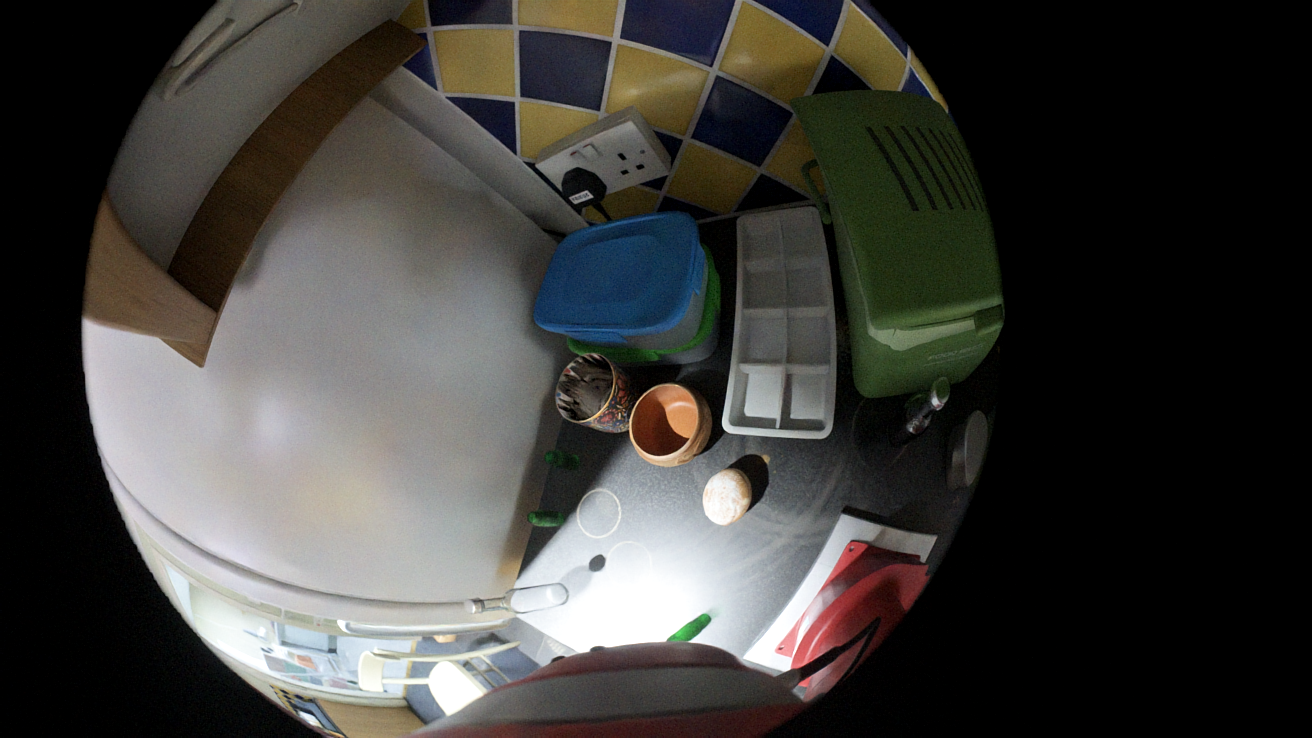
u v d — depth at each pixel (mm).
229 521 188
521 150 424
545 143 403
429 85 336
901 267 86
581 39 249
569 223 564
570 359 575
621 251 354
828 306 255
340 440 309
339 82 209
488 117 378
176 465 151
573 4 209
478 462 433
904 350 110
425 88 340
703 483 305
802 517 212
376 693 1115
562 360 561
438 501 384
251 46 66
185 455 165
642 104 307
